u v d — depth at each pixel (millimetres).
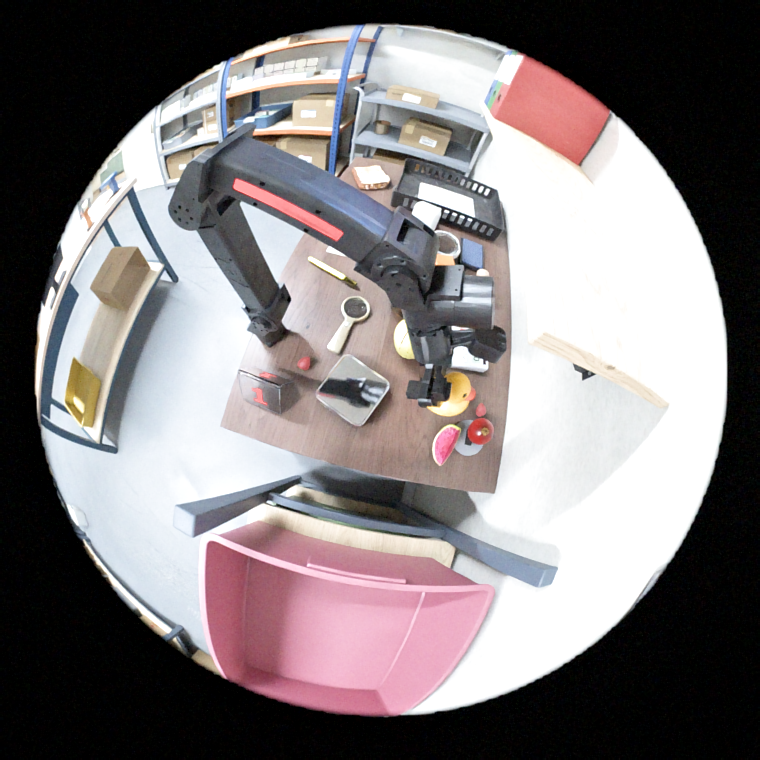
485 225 713
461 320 302
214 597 267
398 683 291
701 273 87
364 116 1410
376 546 525
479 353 348
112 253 877
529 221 190
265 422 504
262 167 178
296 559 331
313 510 545
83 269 1206
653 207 166
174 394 1156
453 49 557
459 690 173
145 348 1189
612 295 185
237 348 1292
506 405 595
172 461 1050
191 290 1347
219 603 280
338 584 473
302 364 529
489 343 339
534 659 132
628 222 250
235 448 1144
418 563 459
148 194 1593
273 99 1182
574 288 172
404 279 256
